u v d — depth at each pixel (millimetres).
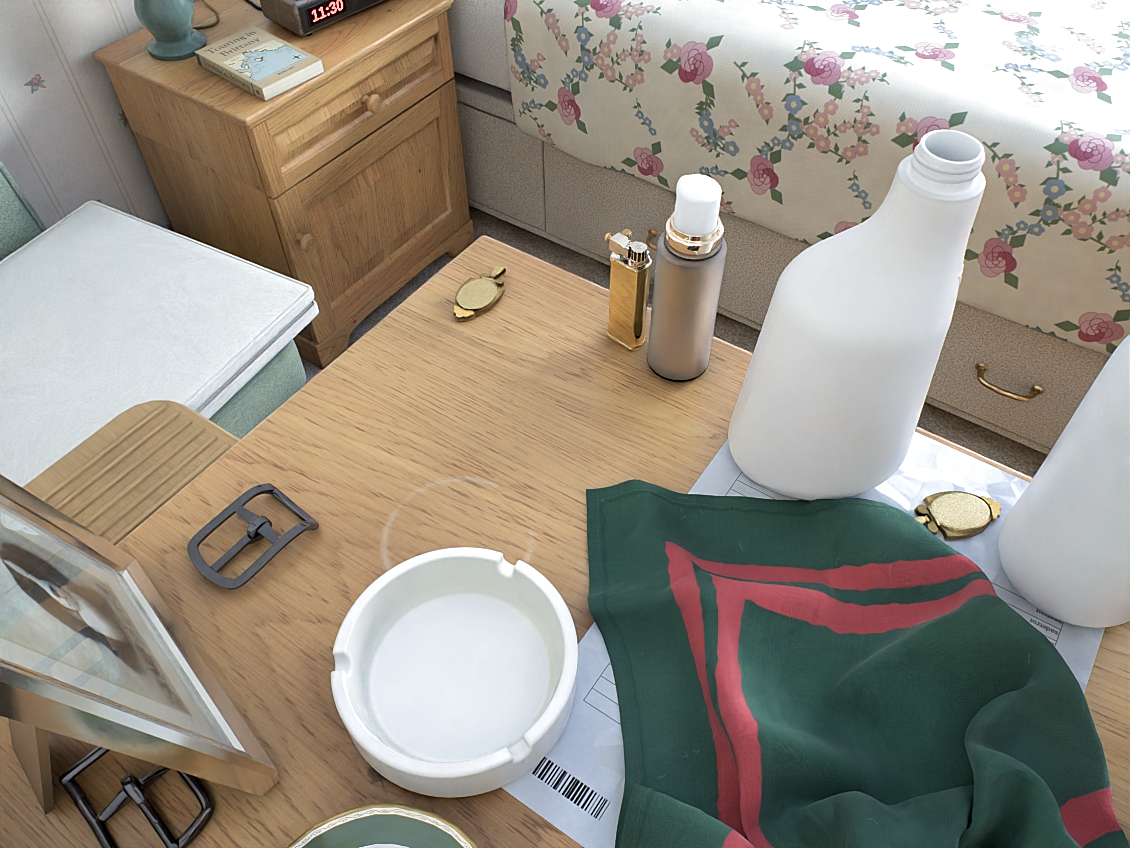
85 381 1242
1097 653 429
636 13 1574
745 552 465
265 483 497
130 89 1613
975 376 1649
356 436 518
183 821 381
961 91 1391
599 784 390
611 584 450
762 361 438
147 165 1769
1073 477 385
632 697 414
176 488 988
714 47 1501
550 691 407
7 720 410
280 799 387
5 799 387
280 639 436
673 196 1785
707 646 405
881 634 430
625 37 1574
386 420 526
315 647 433
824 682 418
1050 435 1638
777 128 1510
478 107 1945
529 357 559
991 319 1553
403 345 567
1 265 1407
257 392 1364
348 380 547
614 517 478
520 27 1685
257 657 429
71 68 1587
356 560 464
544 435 518
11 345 1290
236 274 1388
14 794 388
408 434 519
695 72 1525
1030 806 344
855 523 457
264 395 1380
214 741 361
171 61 1560
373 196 1798
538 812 383
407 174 1857
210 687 408
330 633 437
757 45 1484
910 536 452
